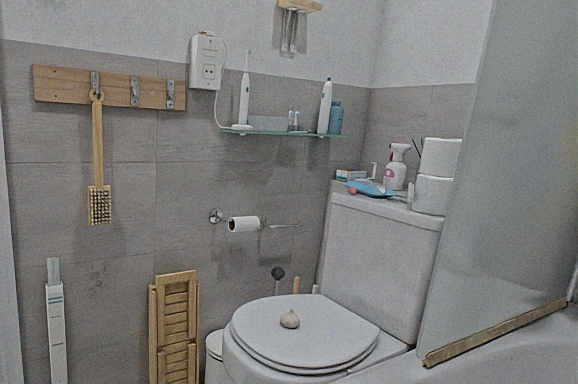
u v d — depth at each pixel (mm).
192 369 1348
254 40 1234
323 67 1400
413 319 1065
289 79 1331
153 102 1102
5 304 1033
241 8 1184
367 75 1518
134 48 1059
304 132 1347
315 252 1620
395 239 1090
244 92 1176
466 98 1227
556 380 857
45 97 964
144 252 1225
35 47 938
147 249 1228
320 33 1355
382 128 1504
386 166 1380
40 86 952
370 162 1565
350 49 1441
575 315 969
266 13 1231
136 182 1153
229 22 1177
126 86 1054
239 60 1226
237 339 1037
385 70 1482
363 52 1476
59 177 1042
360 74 1498
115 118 1075
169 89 1113
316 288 1568
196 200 1271
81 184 1075
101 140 1029
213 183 1287
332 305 1212
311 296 1269
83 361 1217
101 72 1013
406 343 1100
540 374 845
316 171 1504
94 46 1009
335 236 1290
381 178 1525
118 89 1046
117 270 1195
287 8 1238
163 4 1068
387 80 1478
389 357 1038
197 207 1280
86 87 1005
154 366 1267
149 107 1100
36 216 1038
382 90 1492
